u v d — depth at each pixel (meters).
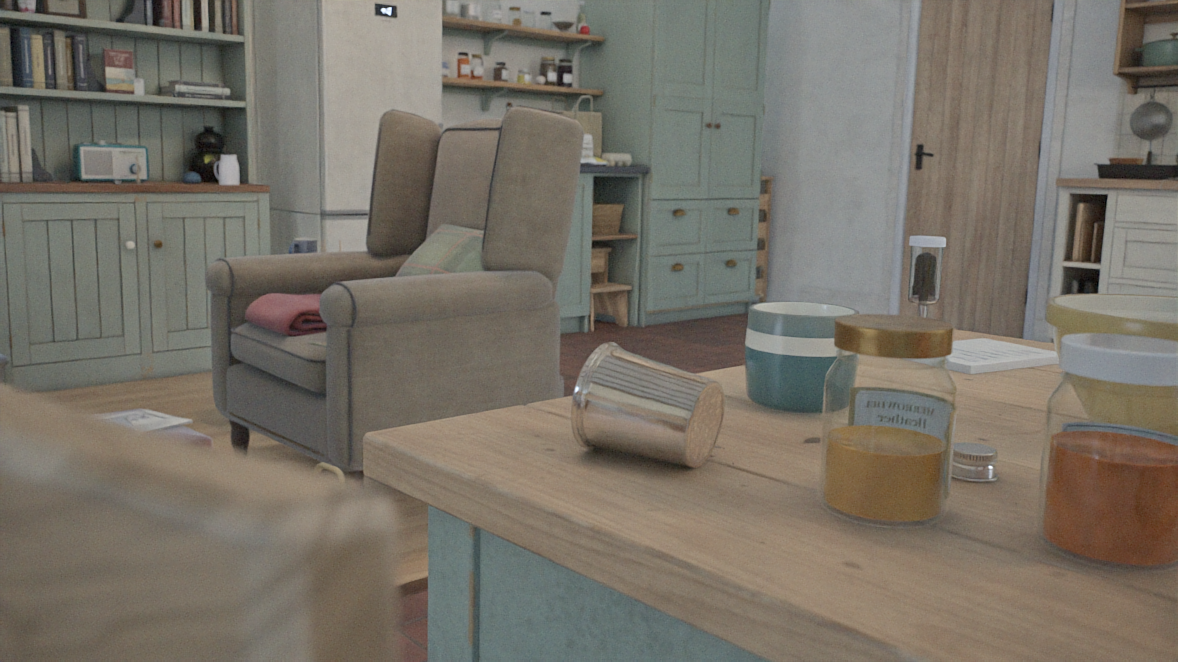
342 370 2.509
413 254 3.123
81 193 4.060
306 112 4.547
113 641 0.151
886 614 0.460
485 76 5.779
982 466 0.656
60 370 4.092
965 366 1.004
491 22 5.474
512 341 2.826
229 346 3.011
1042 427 0.802
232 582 0.135
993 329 5.948
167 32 4.350
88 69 4.253
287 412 2.751
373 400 2.555
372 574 0.140
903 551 0.536
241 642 0.135
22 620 0.164
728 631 0.495
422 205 3.398
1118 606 0.476
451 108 5.655
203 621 0.139
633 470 0.663
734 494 0.620
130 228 4.198
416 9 4.663
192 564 0.139
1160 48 4.965
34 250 3.981
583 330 5.756
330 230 4.515
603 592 0.611
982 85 5.877
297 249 3.478
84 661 0.155
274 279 3.052
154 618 0.145
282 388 2.775
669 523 0.568
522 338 2.849
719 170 6.252
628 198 5.961
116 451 0.157
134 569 0.146
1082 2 5.446
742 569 0.506
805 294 6.858
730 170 6.320
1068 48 5.504
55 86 4.153
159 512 0.143
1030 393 0.922
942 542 0.550
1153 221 4.742
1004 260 5.867
